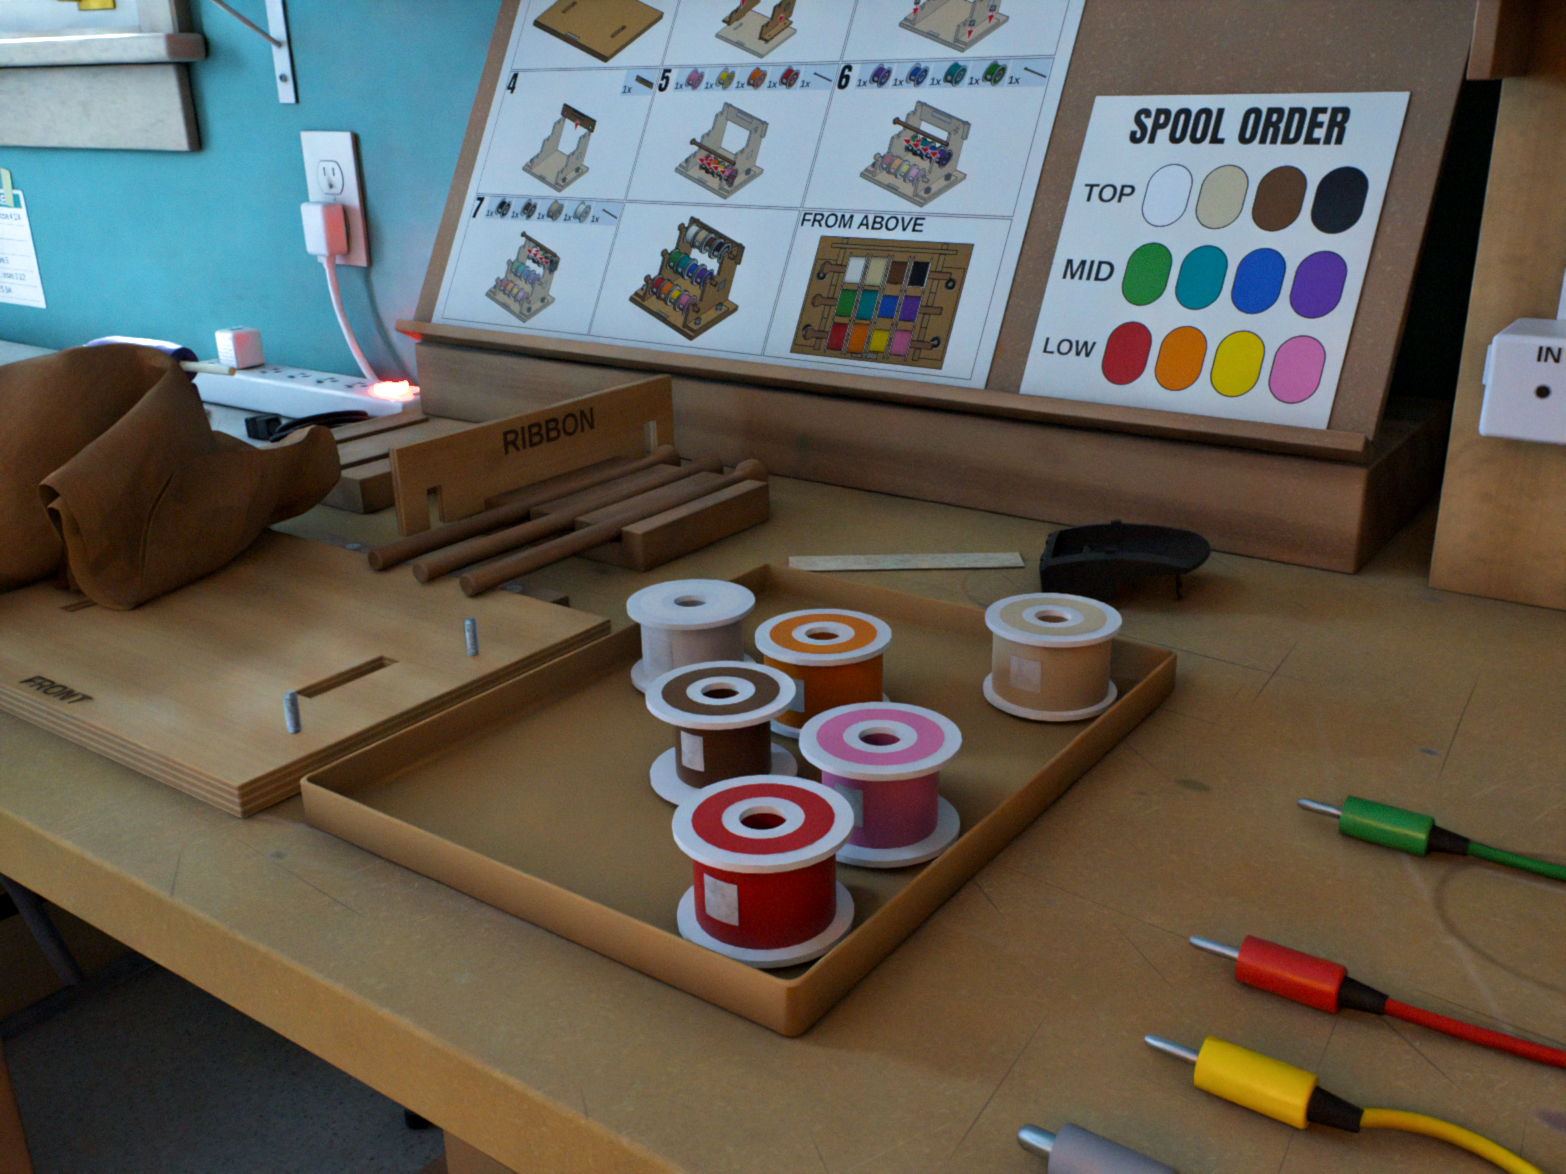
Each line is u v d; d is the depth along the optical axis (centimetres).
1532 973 35.8
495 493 71.6
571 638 55.4
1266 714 50.2
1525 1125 30.7
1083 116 71.7
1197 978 35.8
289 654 54.2
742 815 37.4
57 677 52.5
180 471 57.8
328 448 68.4
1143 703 49.4
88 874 43.0
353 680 53.0
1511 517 59.0
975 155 74.6
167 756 46.2
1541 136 54.4
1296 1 66.9
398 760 46.6
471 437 69.6
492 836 42.8
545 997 35.6
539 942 37.8
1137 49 70.8
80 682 52.1
